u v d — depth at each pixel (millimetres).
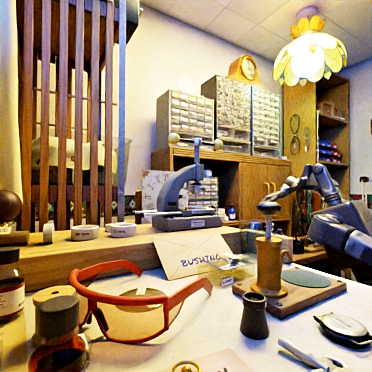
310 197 1826
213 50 1808
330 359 199
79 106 664
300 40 1422
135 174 1469
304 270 398
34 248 381
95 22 689
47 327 134
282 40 1866
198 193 617
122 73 729
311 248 1468
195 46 1720
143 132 1500
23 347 218
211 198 1508
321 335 239
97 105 689
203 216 585
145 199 991
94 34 687
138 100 1485
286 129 2167
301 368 195
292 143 2062
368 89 2132
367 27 1716
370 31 1759
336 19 1632
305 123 2008
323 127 2386
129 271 412
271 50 2001
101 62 977
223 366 196
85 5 678
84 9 680
